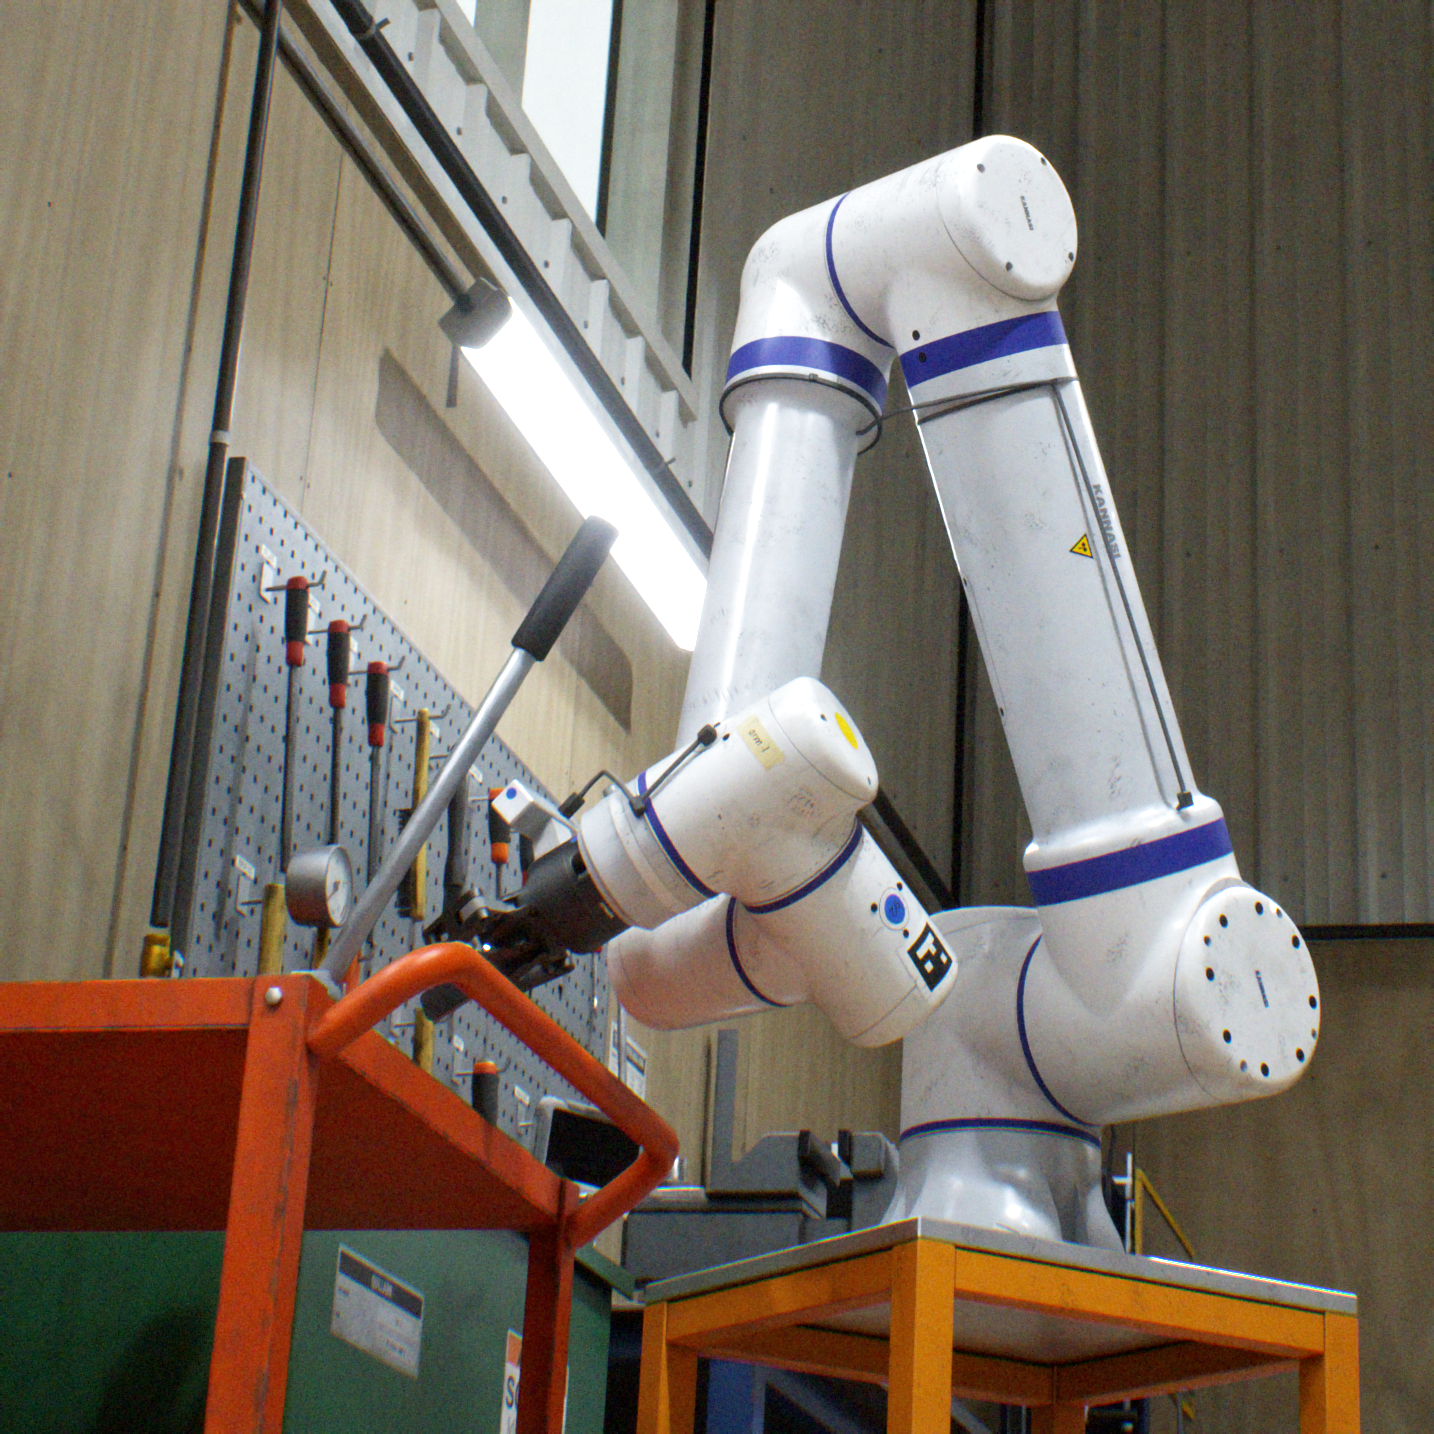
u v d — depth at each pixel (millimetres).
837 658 7817
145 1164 2642
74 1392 2908
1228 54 9797
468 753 2866
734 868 2585
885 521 8425
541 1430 2730
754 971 2643
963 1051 2911
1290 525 9185
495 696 2879
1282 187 9595
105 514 4174
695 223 6880
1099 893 2817
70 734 4049
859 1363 2990
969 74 9722
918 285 2893
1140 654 2848
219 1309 2203
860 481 8201
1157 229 9617
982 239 2856
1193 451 9325
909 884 8372
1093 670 2845
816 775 2559
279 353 4731
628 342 6408
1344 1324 2848
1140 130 9752
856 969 2603
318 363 4878
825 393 2930
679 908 2601
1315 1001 2861
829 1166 4133
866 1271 2699
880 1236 2694
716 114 7021
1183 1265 2780
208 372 4495
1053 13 9962
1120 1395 3037
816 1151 4077
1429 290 9383
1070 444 2881
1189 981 2772
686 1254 4048
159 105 4395
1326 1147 8486
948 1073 2910
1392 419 9249
